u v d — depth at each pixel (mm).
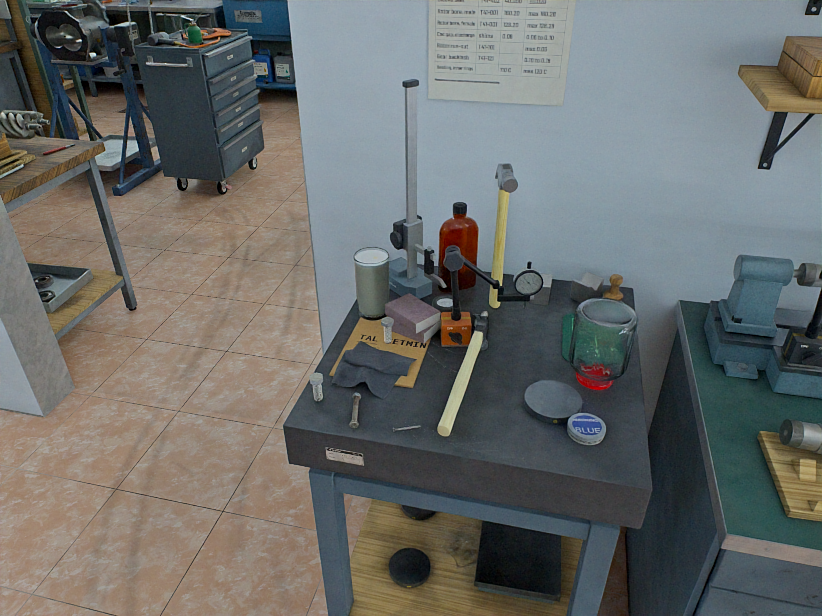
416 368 1255
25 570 1908
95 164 2712
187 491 2154
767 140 1313
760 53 1237
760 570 1064
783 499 1018
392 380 1222
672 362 1570
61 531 2024
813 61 1035
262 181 4479
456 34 1350
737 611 1131
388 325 1292
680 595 1232
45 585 1865
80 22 3962
